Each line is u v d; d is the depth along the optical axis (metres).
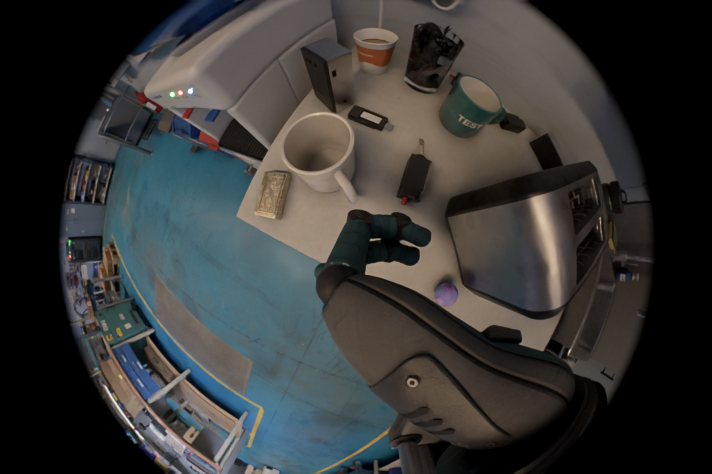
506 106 0.244
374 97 0.251
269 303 1.046
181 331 1.079
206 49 0.065
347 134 0.184
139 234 1.056
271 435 1.125
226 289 1.049
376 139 0.255
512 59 0.118
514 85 0.175
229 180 1.018
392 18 0.156
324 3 0.104
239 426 0.867
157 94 0.092
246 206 0.262
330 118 0.171
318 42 0.134
